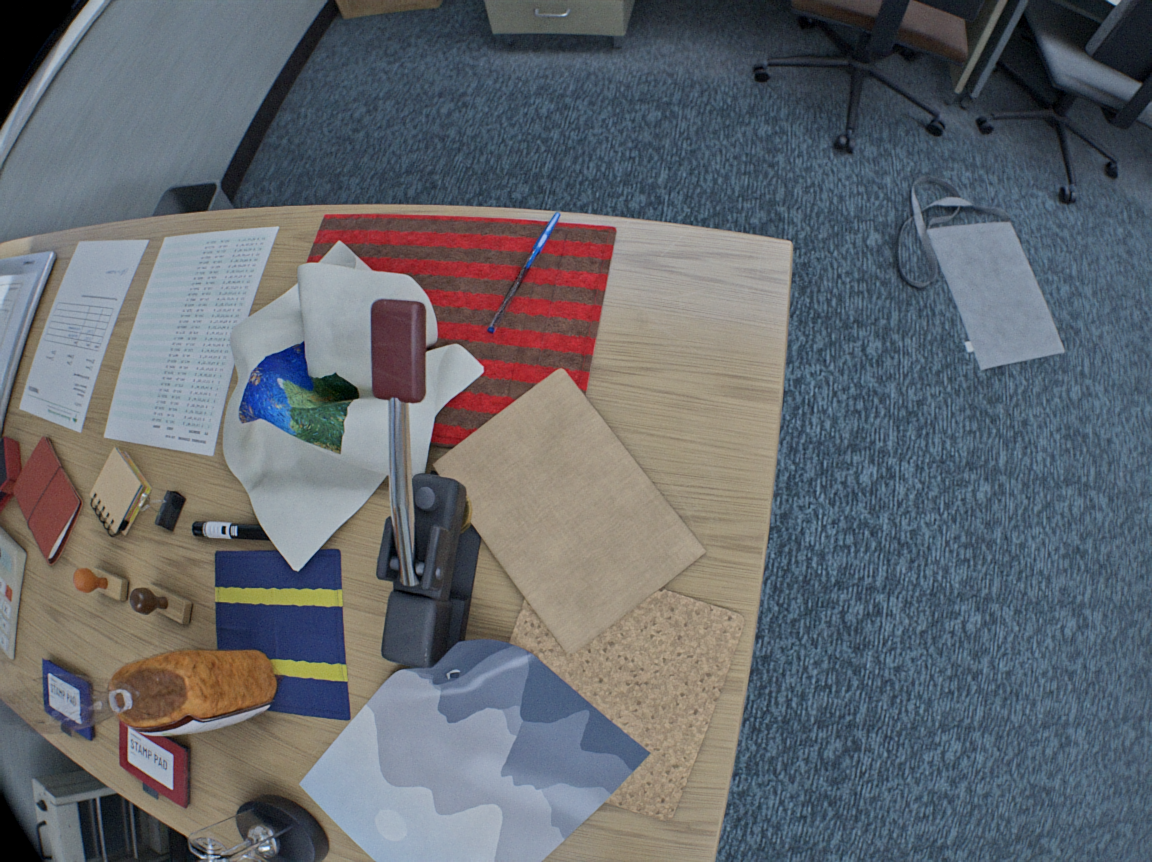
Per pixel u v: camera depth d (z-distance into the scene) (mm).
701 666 550
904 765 1338
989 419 1522
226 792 521
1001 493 1479
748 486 588
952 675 1383
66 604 566
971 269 1605
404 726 542
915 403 1535
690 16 1858
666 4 1876
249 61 1567
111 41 935
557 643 557
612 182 1691
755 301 628
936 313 1590
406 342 406
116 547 583
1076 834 1250
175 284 658
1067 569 1428
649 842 516
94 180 1088
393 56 1857
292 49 1773
